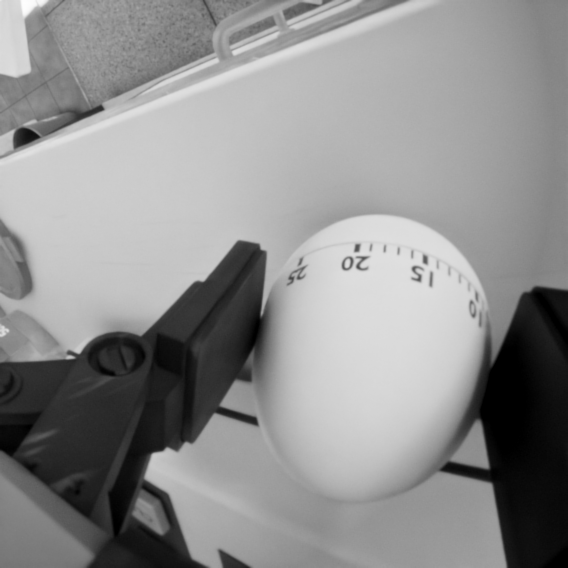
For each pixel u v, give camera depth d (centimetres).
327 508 6.4
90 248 19.7
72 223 19.9
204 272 14.1
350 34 7.1
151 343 6.0
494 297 5.9
